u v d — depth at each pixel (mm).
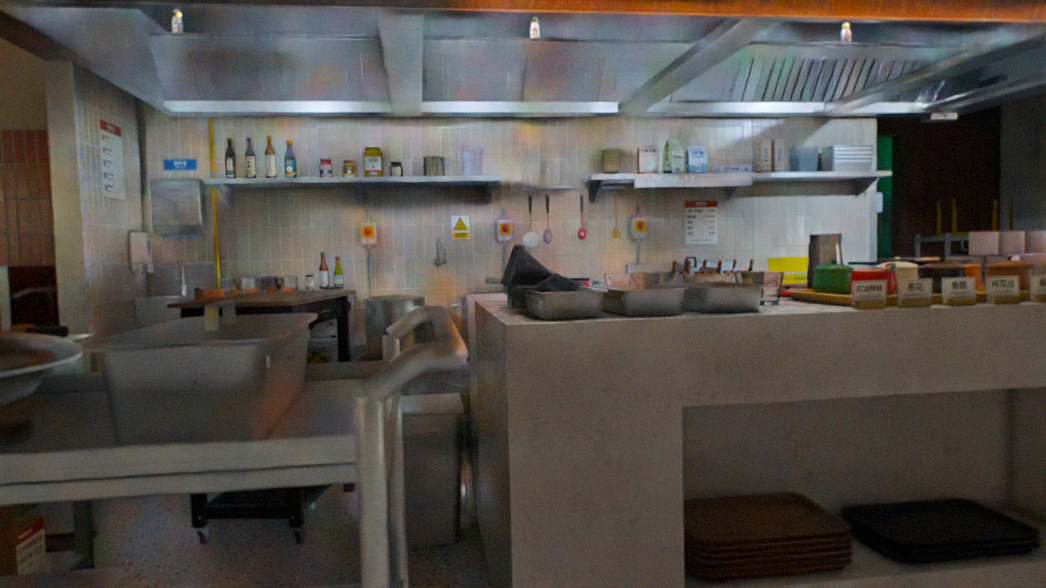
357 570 2512
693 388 1730
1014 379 1845
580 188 4994
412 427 2655
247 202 4751
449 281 4956
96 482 606
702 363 1730
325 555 2647
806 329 1761
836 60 4917
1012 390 2242
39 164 4567
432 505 2692
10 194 4554
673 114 5021
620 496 1719
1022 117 6865
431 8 2768
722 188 5185
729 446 2133
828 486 2183
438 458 2679
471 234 4959
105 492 607
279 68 4466
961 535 1970
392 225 4884
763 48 4768
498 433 1900
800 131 5243
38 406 929
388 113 4732
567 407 1690
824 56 4858
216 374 692
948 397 2222
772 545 1833
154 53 4320
